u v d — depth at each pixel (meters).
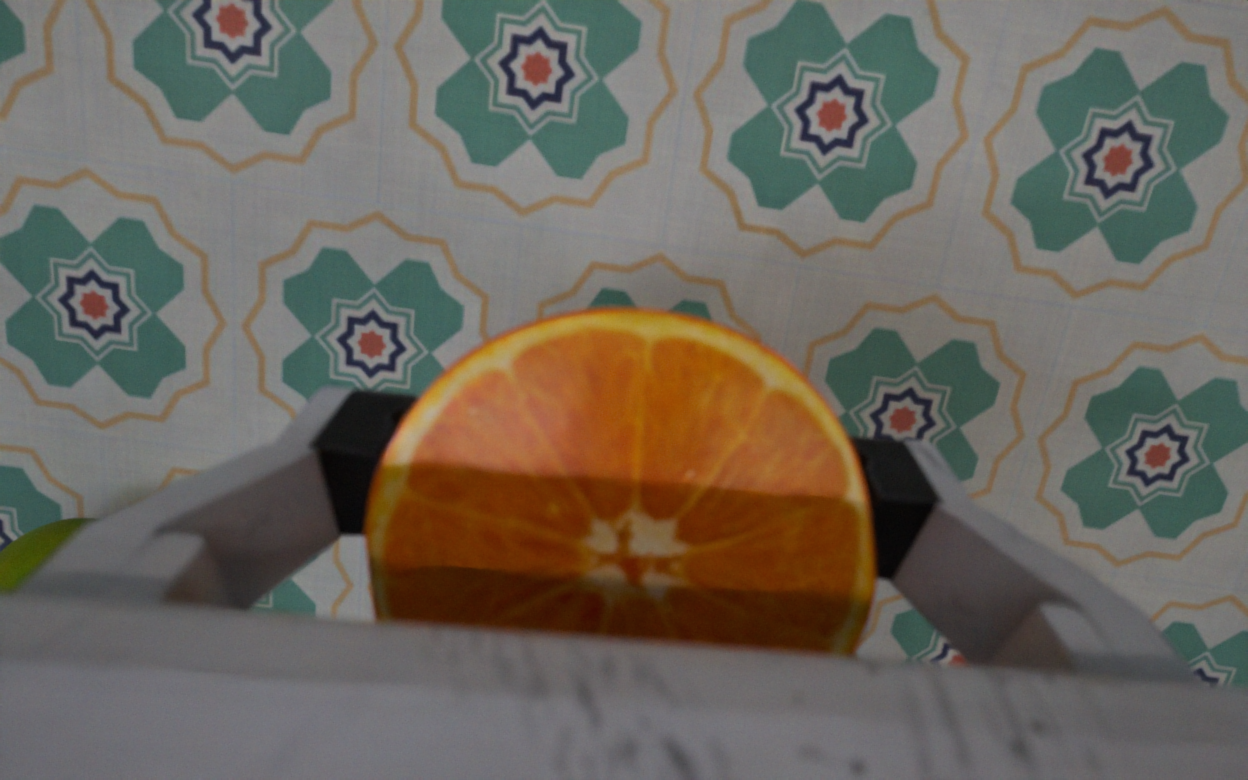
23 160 0.247
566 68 0.238
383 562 0.077
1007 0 0.232
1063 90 0.240
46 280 0.258
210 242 0.254
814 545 0.079
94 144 0.245
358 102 0.241
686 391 0.075
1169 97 0.240
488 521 0.077
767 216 0.251
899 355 0.264
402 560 0.077
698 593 0.079
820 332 0.262
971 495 0.279
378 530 0.076
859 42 0.236
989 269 0.256
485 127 0.243
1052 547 0.285
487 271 0.256
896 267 0.256
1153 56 0.237
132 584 0.057
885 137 0.244
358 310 0.260
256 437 0.274
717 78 0.239
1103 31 0.235
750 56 0.237
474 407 0.075
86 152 0.246
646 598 0.079
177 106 0.242
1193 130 0.243
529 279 0.257
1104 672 0.060
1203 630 0.296
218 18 0.234
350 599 0.293
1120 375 0.266
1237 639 0.297
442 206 0.250
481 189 0.249
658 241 0.253
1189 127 0.243
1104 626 0.065
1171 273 0.256
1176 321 0.261
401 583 0.078
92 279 0.258
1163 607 0.293
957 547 0.080
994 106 0.241
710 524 0.078
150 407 0.271
